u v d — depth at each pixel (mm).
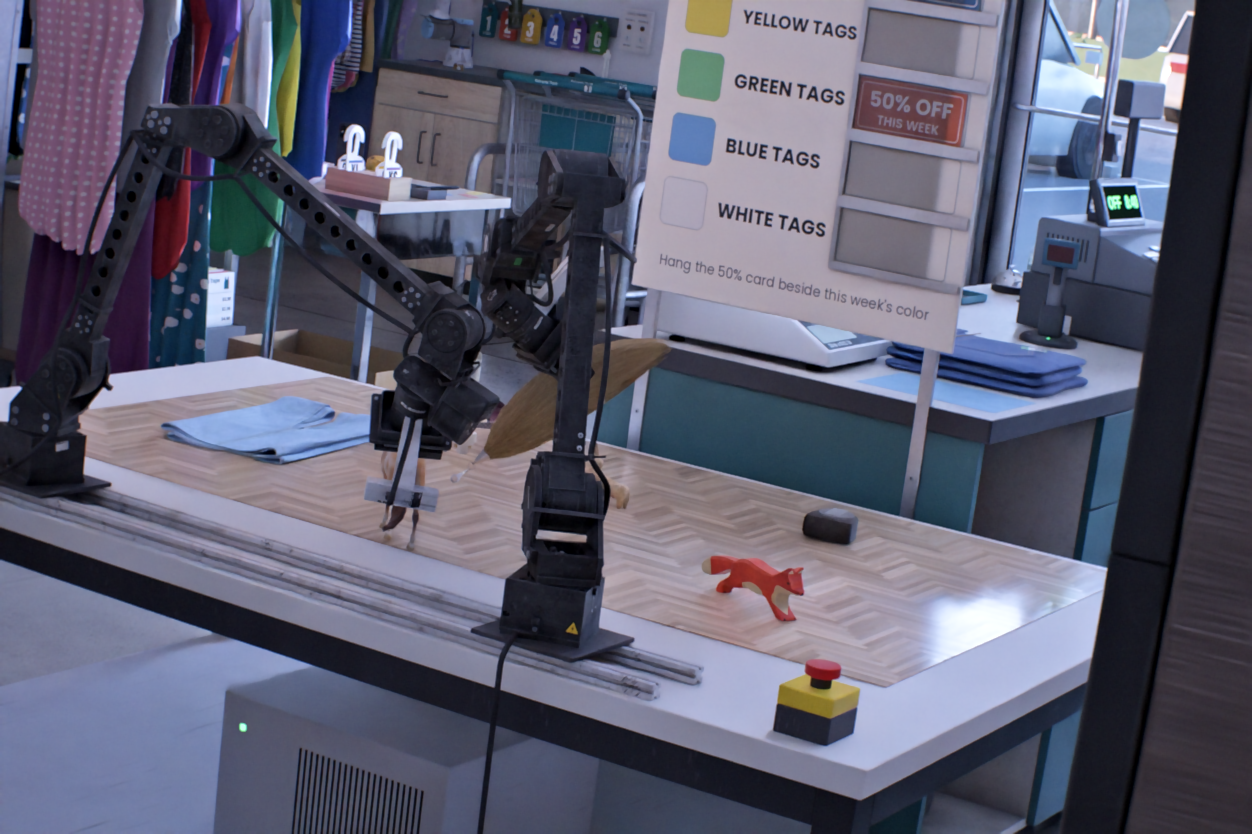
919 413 4043
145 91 5703
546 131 9282
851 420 4114
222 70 5928
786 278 4140
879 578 3515
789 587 3215
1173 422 451
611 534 3570
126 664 4349
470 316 3148
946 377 4314
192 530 3275
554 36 10819
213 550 3133
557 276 3485
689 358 4260
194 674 4349
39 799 3654
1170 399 451
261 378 4368
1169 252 448
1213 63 440
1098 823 466
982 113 3927
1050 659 3211
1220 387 446
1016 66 9795
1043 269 5087
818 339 4206
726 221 4189
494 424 3533
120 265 3270
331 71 6292
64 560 3266
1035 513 4497
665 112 4231
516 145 9341
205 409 4045
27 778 3731
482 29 11012
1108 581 460
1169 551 454
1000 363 4261
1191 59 442
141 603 3202
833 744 2753
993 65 3910
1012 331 5022
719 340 4284
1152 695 459
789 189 4121
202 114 3170
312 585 3055
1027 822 4561
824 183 4087
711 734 2772
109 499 3351
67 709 4069
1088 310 5035
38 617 5349
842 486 4134
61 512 3264
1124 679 461
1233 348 444
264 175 3184
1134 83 5199
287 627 3080
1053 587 3591
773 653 3074
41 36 5813
